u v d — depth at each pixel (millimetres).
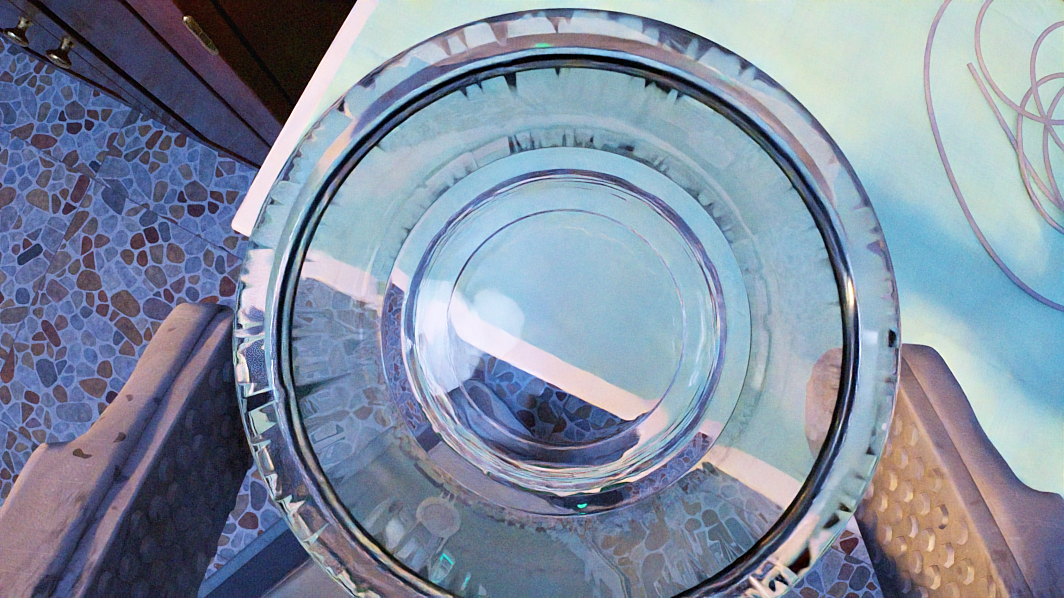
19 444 1070
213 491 96
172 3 371
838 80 395
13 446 1069
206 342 99
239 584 826
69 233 1112
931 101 394
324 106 379
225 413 101
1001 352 383
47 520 70
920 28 402
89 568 66
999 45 404
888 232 387
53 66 1032
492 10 390
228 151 1007
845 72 396
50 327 1094
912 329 382
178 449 86
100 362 1093
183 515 86
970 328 383
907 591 90
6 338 1088
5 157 1120
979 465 85
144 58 598
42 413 1078
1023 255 390
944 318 383
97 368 1092
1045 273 390
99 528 71
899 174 391
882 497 100
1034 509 79
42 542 67
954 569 80
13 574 63
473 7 389
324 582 540
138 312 1105
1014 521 77
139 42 538
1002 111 399
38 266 1103
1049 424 380
